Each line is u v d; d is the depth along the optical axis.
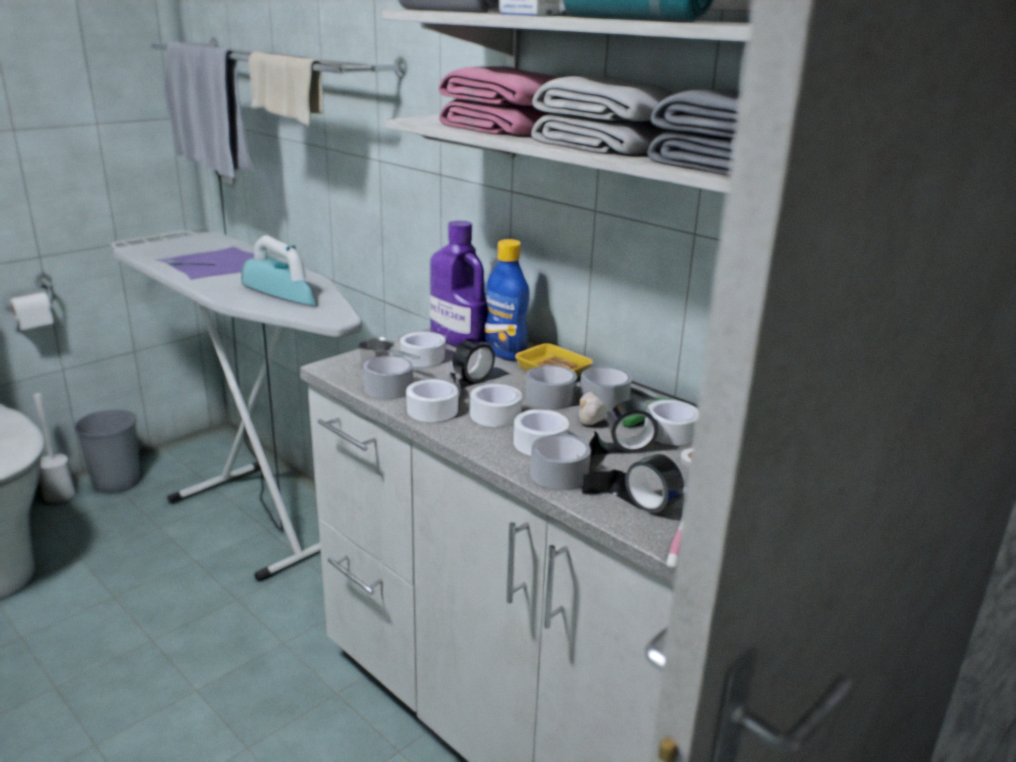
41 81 2.603
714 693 0.735
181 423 3.313
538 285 1.987
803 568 0.786
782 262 0.568
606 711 1.479
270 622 2.370
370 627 2.024
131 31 2.741
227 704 2.094
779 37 0.512
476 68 1.650
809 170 0.553
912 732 1.385
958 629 1.371
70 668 2.190
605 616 1.412
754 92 0.533
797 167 0.541
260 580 2.538
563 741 1.595
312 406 1.926
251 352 3.140
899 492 0.914
